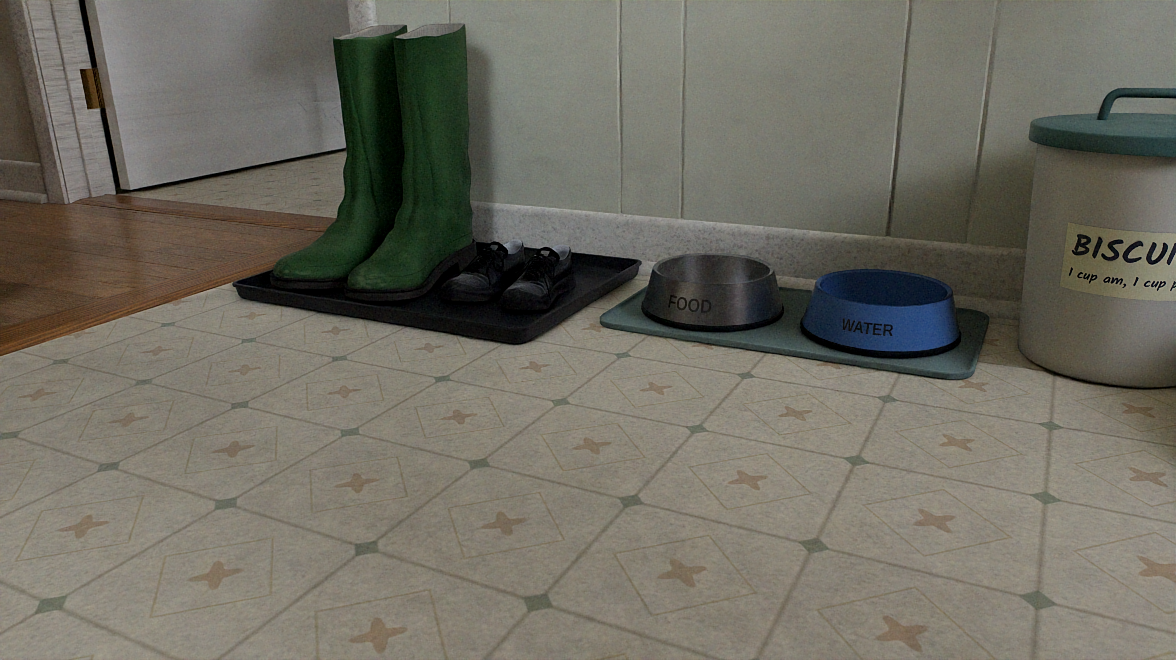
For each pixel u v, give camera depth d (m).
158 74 2.181
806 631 0.579
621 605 0.608
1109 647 0.558
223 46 2.345
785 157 1.256
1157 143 0.841
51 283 1.414
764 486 0.758
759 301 1.133
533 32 1.379
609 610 0.603
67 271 1.482
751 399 0.932
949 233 1.184
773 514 0.715
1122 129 0.875
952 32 1.111
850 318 1.040
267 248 1.609
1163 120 0.932
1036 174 0.976
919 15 1.123
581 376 1.001
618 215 1.401
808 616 0.593
